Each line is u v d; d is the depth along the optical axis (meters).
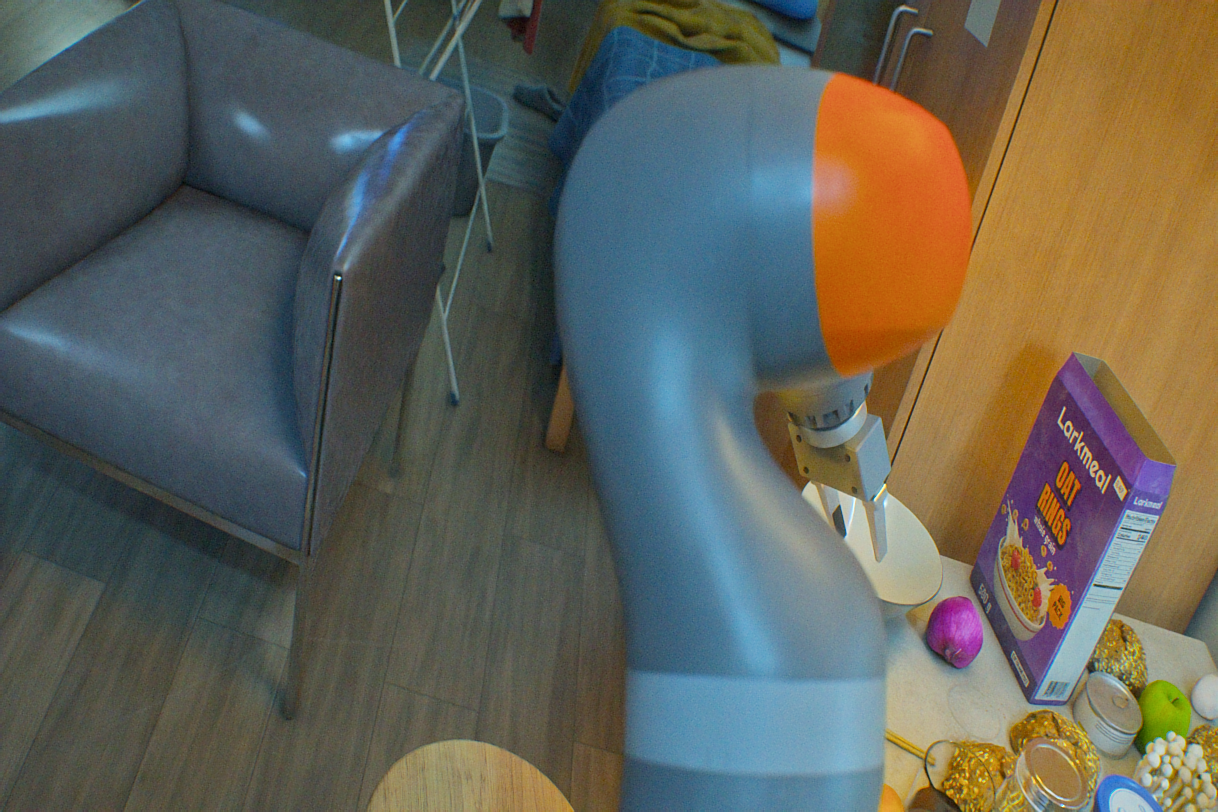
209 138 2.020
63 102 1.672
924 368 1.373
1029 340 1.349
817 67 2.160
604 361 0.531
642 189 0.528
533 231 3.479
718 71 0.545
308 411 1.615
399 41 4.315
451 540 2.345
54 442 1.733
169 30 1.984
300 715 1.892
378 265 1.665
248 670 1.922
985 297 1.327
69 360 1.663
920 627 1.307
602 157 0.546
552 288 3.255
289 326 1.835
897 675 1.230
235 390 1.689
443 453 2.547
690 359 0.520
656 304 0.522
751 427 0.538
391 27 2.301
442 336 2.892
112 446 1.694
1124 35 1.177
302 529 1.708
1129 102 1.210
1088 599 1.195
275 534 1.715
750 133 0.513
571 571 2.396
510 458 2.613
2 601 1.824
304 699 1.920
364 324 1.666
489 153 3.310
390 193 1.705
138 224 1.914
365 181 1.753
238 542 2.136
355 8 4.445
